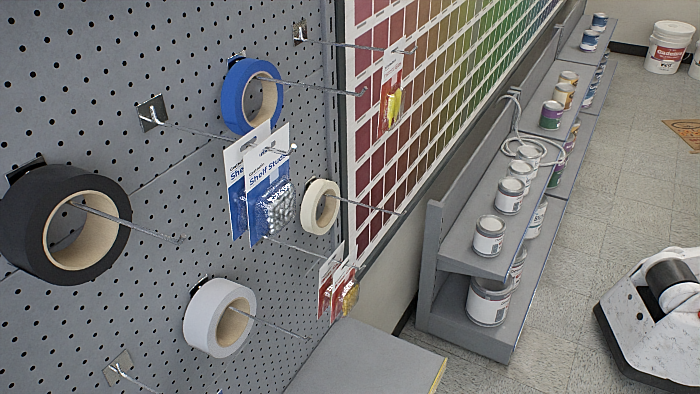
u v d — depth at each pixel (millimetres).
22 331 553
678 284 1858
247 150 569
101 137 570
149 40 590
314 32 886
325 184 1016
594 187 3123
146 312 716
